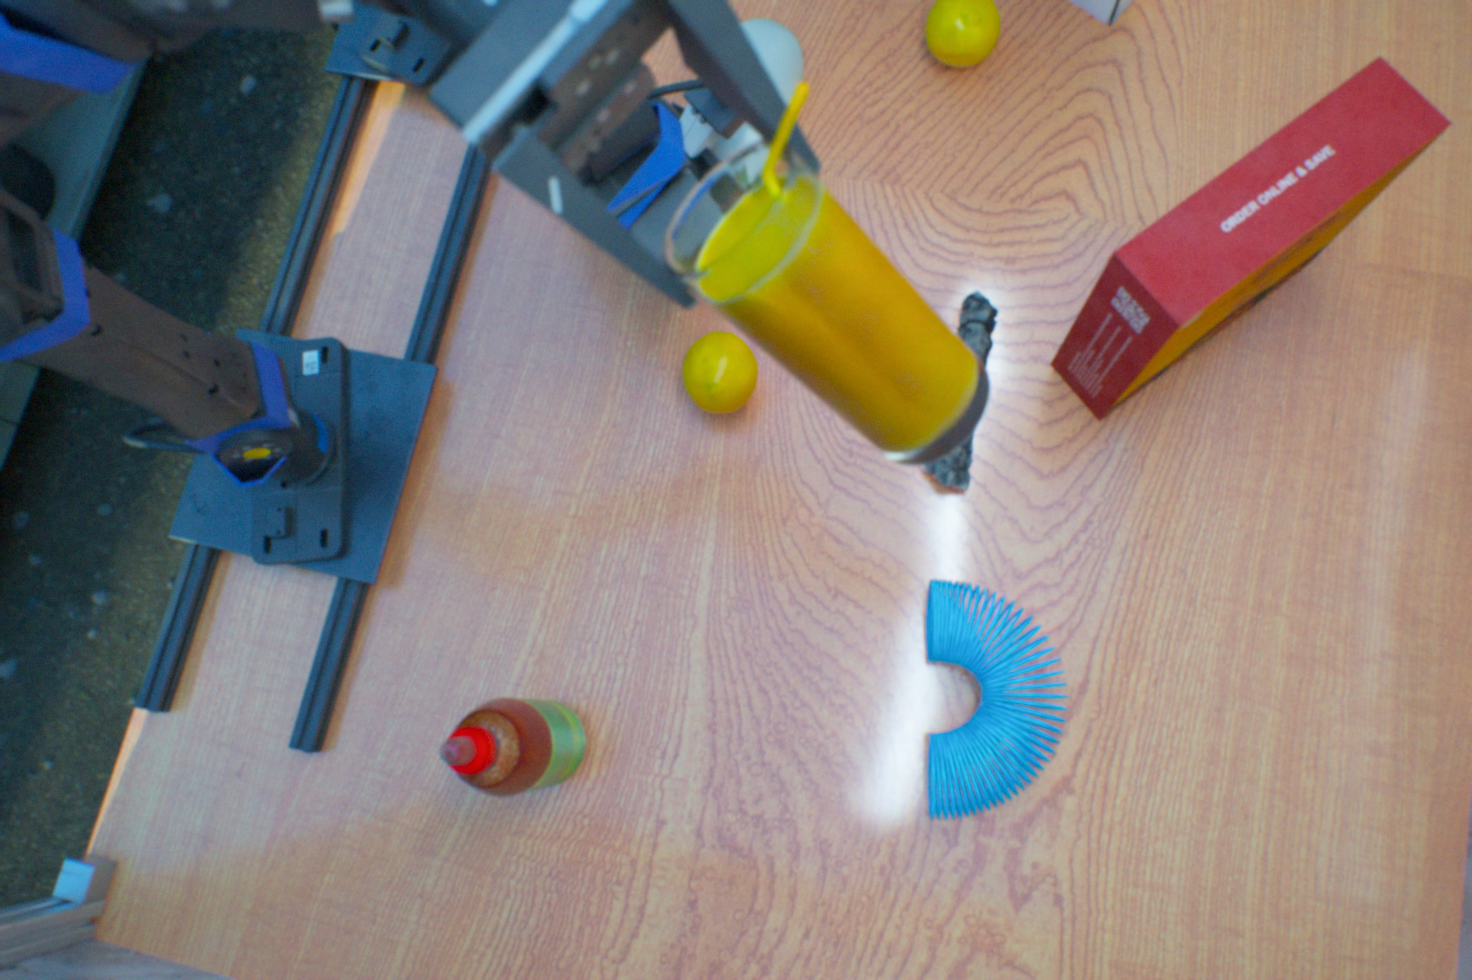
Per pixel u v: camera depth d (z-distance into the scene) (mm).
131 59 394
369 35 938
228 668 861
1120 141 883
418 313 891
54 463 1728
